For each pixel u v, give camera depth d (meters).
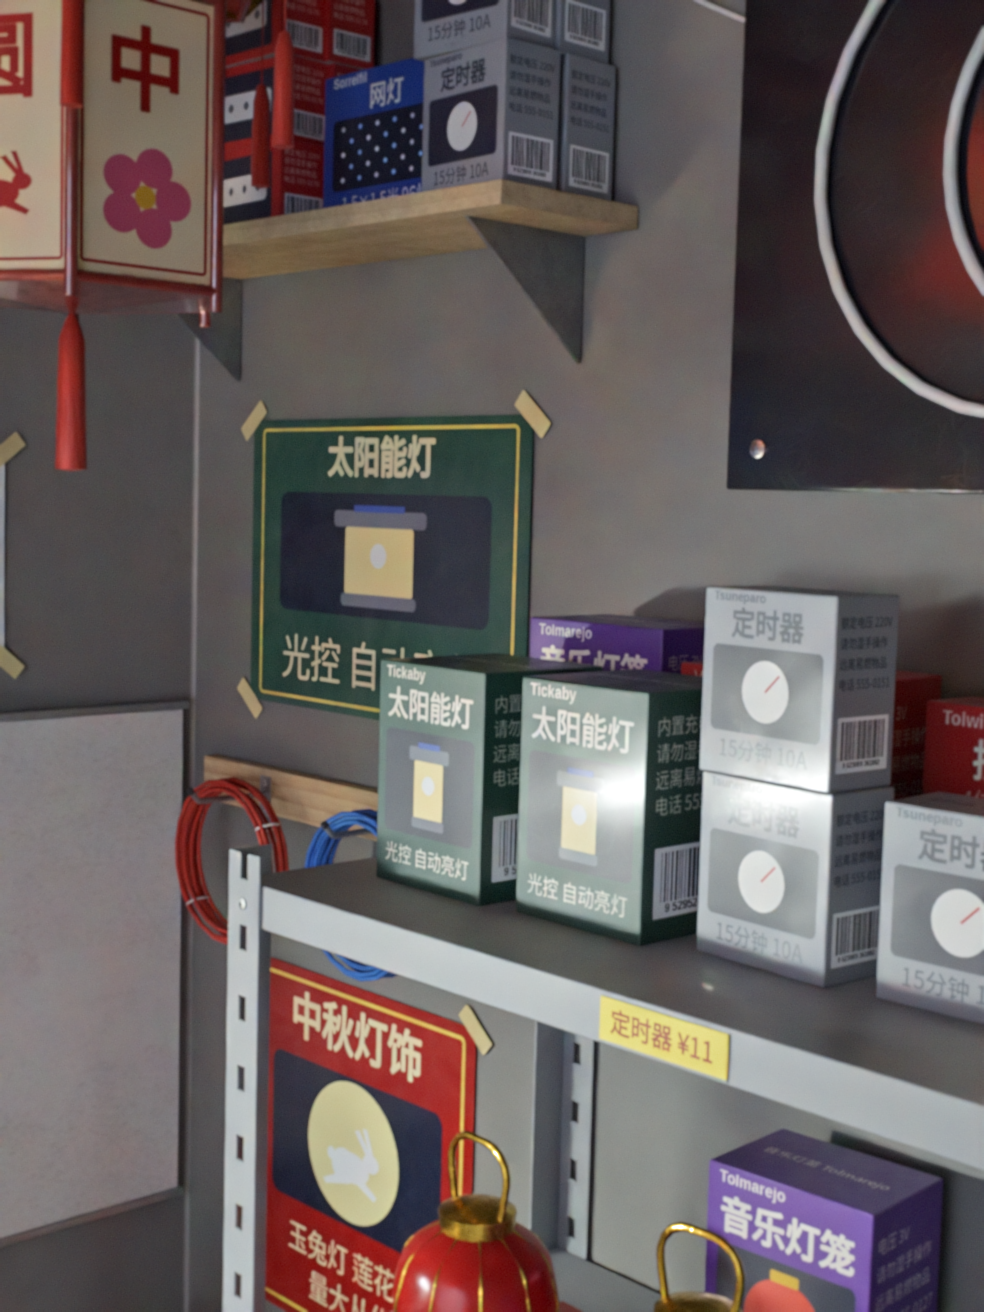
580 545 1.438
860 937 0.997
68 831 1.760
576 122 1.352
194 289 1.280
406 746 1.203
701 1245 1.373
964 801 0.960
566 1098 1.468
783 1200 1.164
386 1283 1.659
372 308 1.620
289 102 1.265
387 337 1.606
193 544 1.849
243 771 1.770
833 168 1.222
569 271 1.409
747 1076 0.894
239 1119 1.224
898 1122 0.828
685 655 1.258
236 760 1.791
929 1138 0.816
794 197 1.247
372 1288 1.675
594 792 1.084
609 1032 0.961
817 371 1.239
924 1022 0.921
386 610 1.617
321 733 1.703
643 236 1.374
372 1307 1.676
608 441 1.410
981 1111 0.795
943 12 1.153
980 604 1.170
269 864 1.241
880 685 0.993
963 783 1.079
